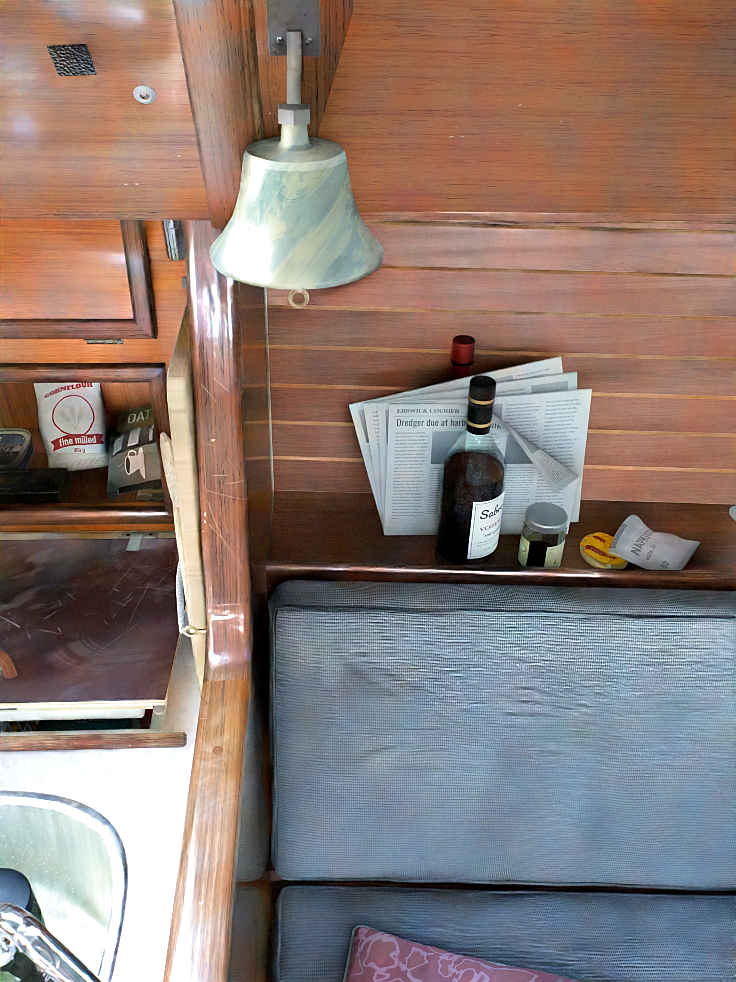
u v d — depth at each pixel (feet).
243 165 1.929
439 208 2.389
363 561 4.430
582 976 3.991
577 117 2.118
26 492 4.020
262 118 2.063
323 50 1.882
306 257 1.915
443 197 2.352
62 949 2.071
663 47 1.946
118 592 3.593
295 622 3.873
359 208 2.381
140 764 3.040
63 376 3.543
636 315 4.410
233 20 1.811
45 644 3.297
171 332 3.506
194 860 2.275
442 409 4.191
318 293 4.373
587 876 4.288
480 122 2.123
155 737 3.079
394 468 4.359
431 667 3.917
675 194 2.366
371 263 1.993
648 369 4.532
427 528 4.585
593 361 4.516
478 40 1.917
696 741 4.016
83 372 3.537
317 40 1.846
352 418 4.682
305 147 1.915
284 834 4.220
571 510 4.554
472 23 1.878
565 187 2.330
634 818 4.134
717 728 3.995
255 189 1.903
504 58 1.960
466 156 2.221
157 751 3.085
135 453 4.041
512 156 2.226
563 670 3.909
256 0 1.772
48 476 4.122
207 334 2.543
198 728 2.623
